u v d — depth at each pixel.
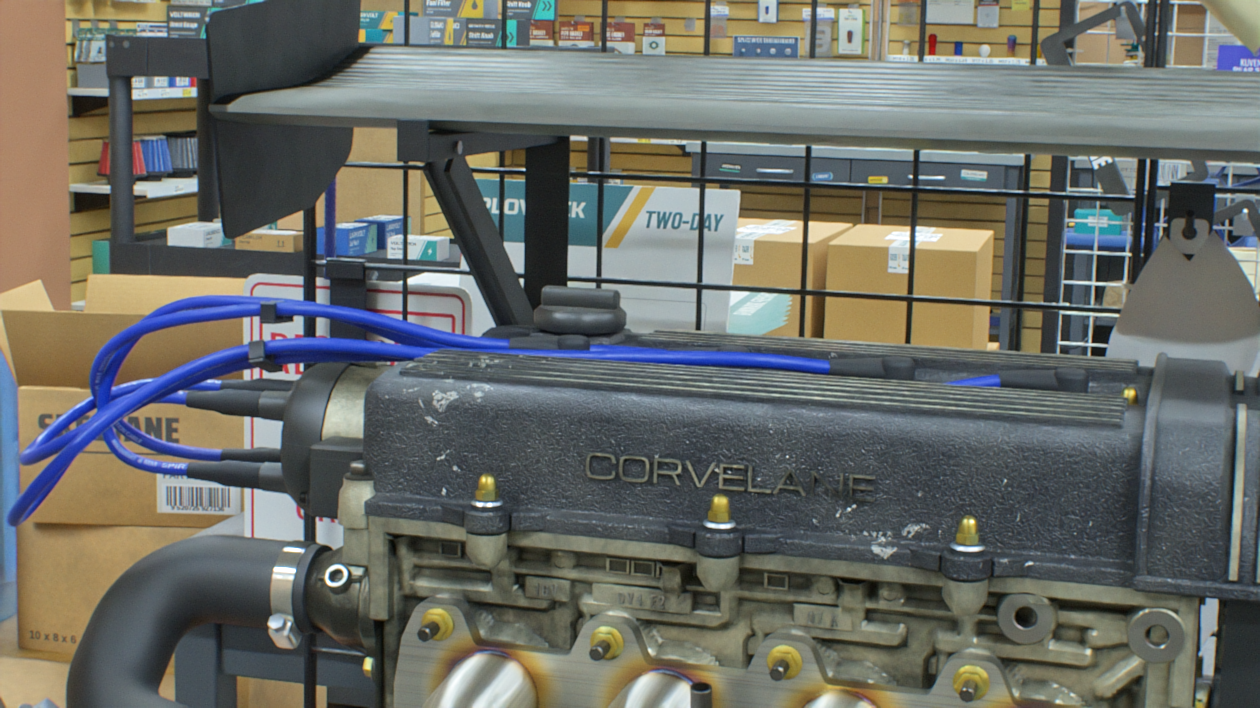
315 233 1.536
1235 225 3.234
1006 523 0.950
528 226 1.477
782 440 0.975
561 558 1.019
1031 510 0.946
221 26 1.272
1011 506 0.949
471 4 3.890
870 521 0.968
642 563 1.010
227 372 1.130
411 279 2.013
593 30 9.121
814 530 0.976
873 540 0.968
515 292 1.391
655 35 9.033
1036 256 8.746
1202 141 1.103
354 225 3.847
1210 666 1.447
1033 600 0.945
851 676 0.984
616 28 9.050
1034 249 8.744
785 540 0.975
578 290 1.169
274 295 1.568
